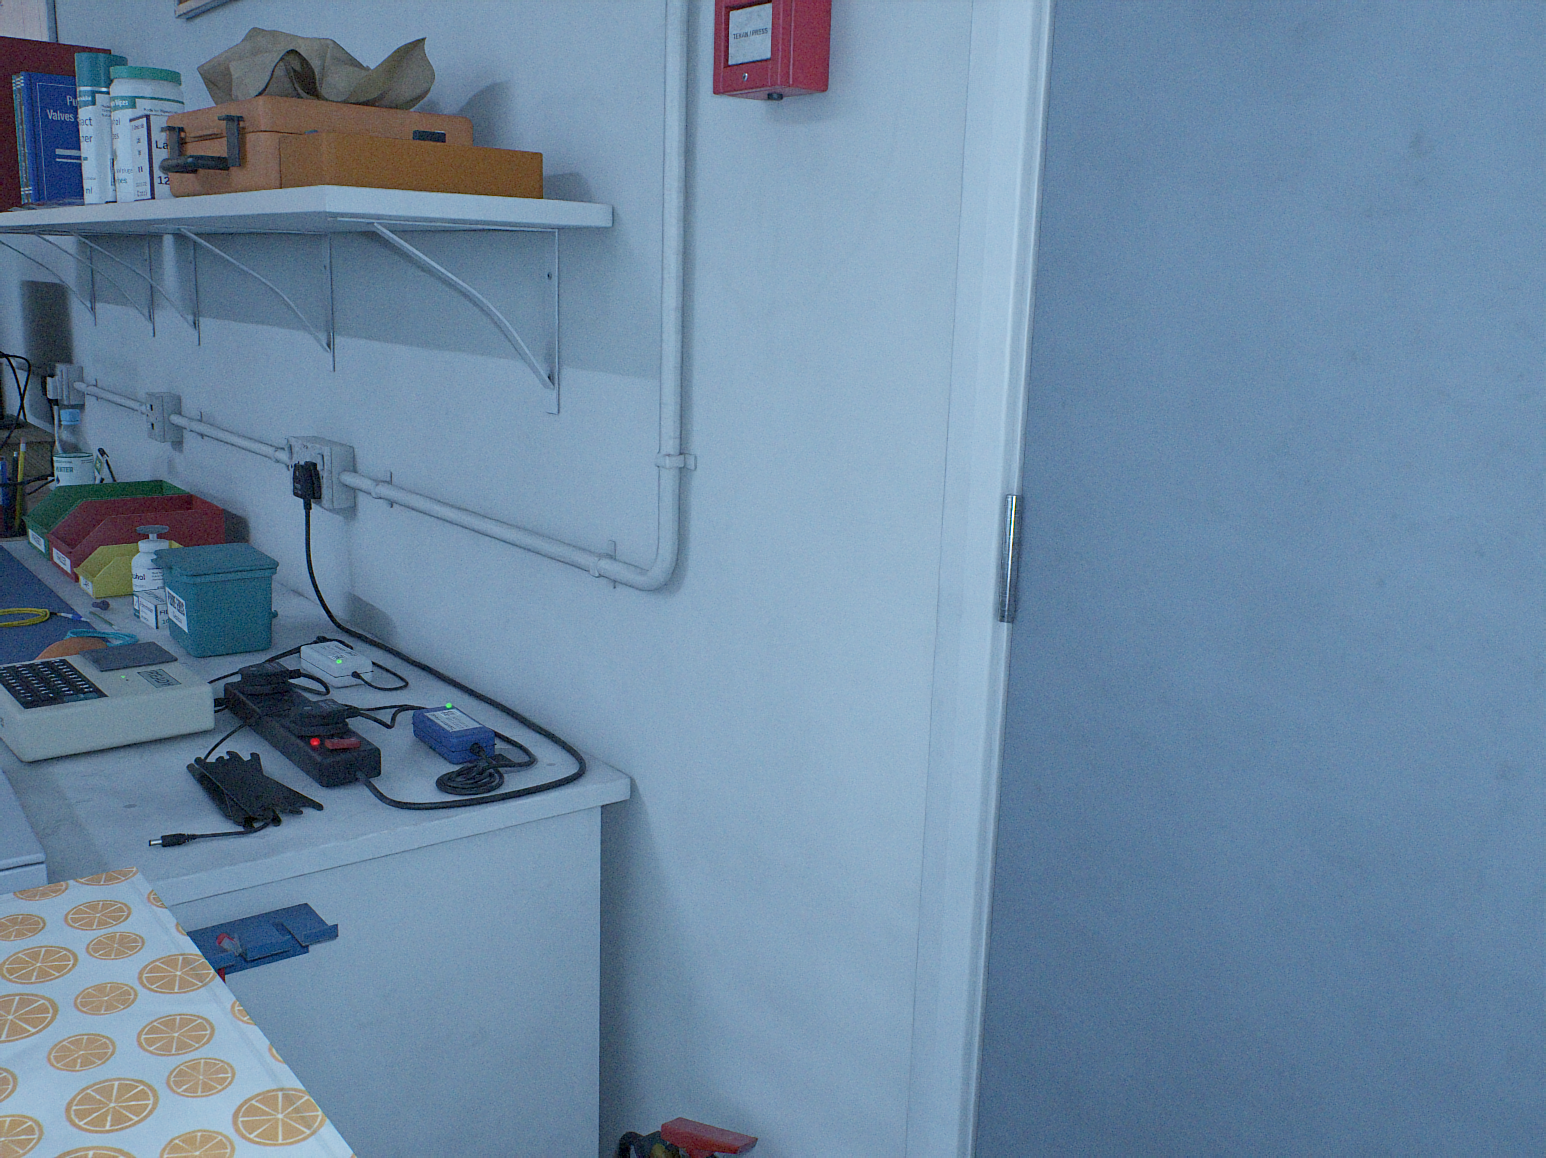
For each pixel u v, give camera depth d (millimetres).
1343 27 750
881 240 1048
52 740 1394
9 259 3683
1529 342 692
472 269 1582
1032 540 963
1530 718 710
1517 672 713
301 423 2072
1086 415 915
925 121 999
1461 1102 761
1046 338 934
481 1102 1386
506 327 1413
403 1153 1342
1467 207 708
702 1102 1379
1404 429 747
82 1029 653
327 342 1941
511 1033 1393
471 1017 1360
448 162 1295
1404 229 735
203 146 1478
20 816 1173
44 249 3335
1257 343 810
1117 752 924
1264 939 849
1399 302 741
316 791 1345
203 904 1176
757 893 1266
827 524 1133
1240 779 851
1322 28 759
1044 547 955
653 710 1374
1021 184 925
